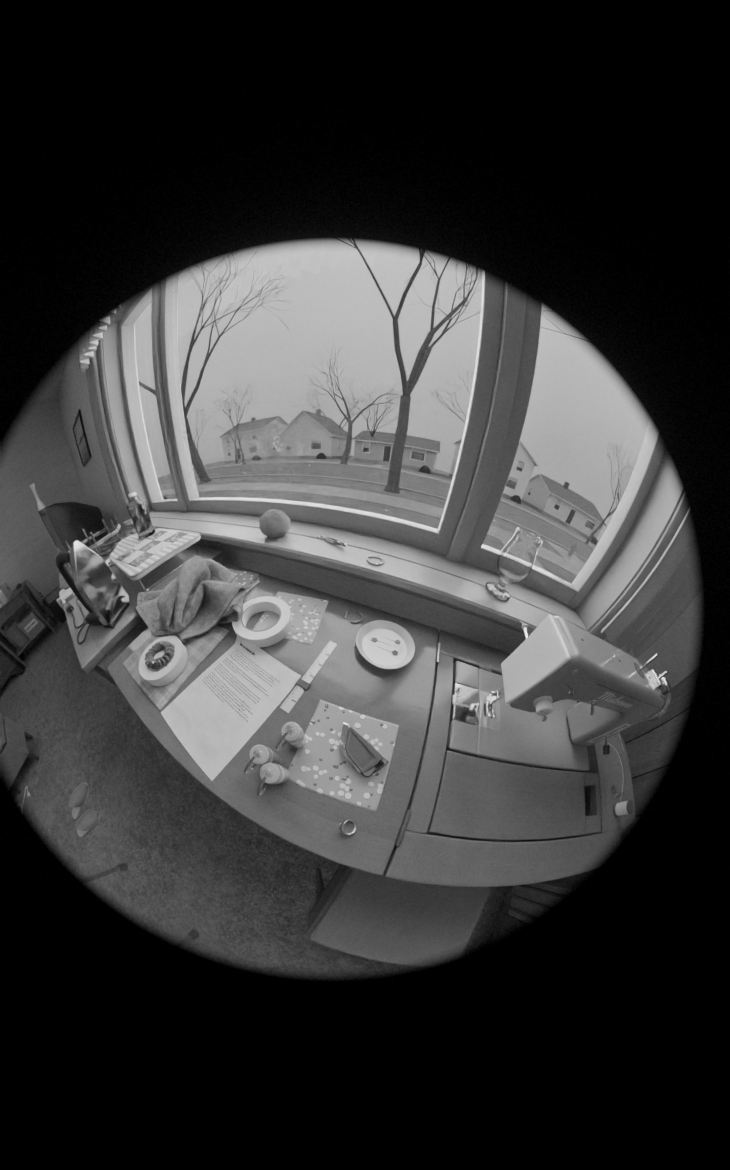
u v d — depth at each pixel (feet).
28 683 1.973
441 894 0.523
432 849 0.434
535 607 1.139
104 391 0.954
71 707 2.205
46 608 3.378
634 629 0.578
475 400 0.728
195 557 1.254
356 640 1.172
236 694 0.937
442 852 0.416
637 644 0.573
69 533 2.113
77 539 2.351
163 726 0.746
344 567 1.386
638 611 0.509
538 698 0.528
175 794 1.868
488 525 1.238
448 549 1.525
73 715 2.110
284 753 0.755
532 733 0.737
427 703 0.941
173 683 0.921
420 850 0.439
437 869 0.363
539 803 0.450
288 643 1.201
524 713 0.834
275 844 1.637
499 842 0.383
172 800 1.785
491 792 0.568
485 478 1.003
